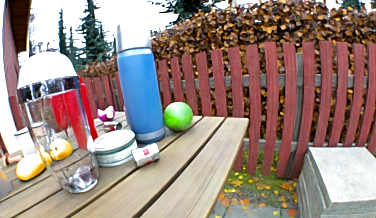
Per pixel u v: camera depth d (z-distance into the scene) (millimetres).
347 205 269
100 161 219
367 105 429
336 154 528
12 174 167
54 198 134
